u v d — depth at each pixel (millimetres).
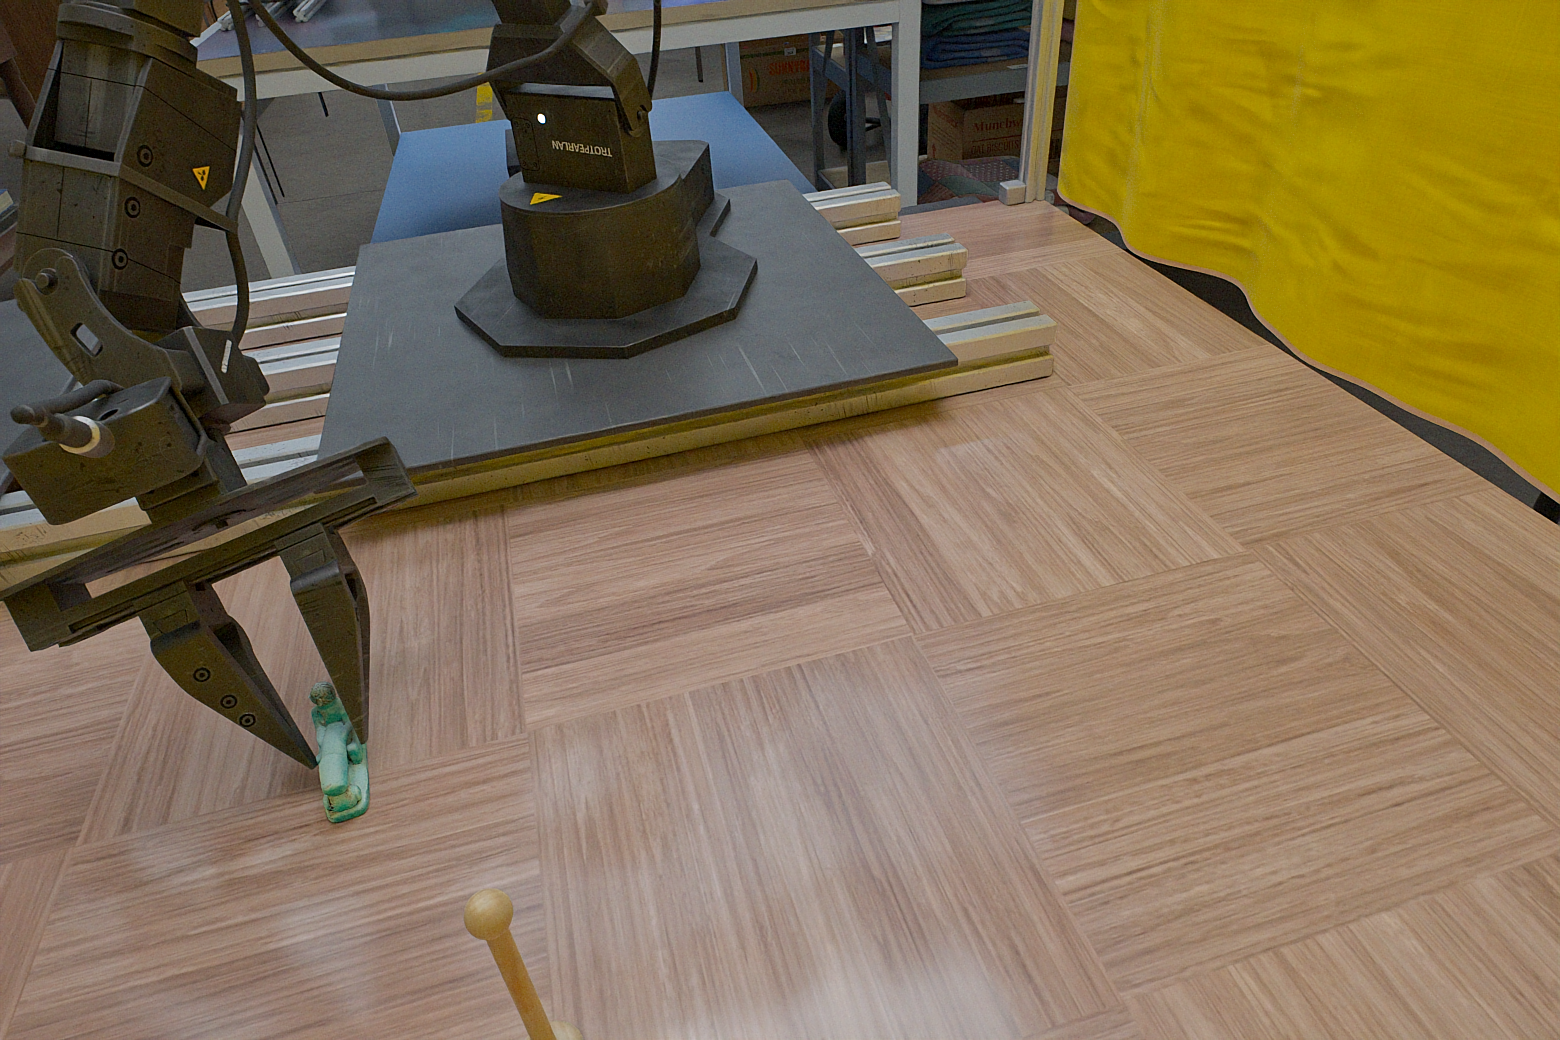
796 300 670
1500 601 458
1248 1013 315
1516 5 479
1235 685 427
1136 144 799
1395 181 560
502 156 3084
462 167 3015
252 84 455
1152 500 538
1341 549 495
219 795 414
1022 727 415
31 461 288
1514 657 429
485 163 3034
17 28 3825
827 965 337
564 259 622
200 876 382
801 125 3996
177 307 415
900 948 340
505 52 588
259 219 1734
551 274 630
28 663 489
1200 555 498
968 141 2840
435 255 785
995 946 338
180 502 366
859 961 337
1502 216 512
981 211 914
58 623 368
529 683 455
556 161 635
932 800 389
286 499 425
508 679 458
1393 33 539
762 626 476
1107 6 801
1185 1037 310
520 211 616
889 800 390
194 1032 332
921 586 493
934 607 479
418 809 401
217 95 409
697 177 771
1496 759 387
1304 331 646
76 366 370
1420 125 539
